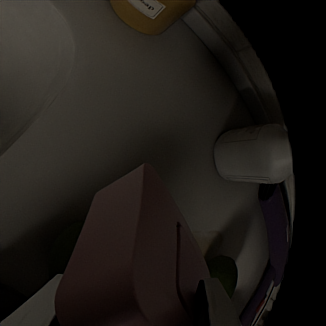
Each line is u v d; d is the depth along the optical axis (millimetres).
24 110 341
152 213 86
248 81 197
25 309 87
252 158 168
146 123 244
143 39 238
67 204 249
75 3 235
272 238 216
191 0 136
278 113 158
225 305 62
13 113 354
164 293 68
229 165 214
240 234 252
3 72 366
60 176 247
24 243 251
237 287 257
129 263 65
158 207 92
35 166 246
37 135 245
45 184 247
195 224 251
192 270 90
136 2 188
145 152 246
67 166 246
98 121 244
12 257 251
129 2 197
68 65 260
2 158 248
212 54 237
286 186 207
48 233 250
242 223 251
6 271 252
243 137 184
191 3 139
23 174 247
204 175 247
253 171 172
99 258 78
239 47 170
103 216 98
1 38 359
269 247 233
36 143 245
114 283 66
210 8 162
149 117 244
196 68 239
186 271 84
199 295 77
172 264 79
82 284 75
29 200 248
